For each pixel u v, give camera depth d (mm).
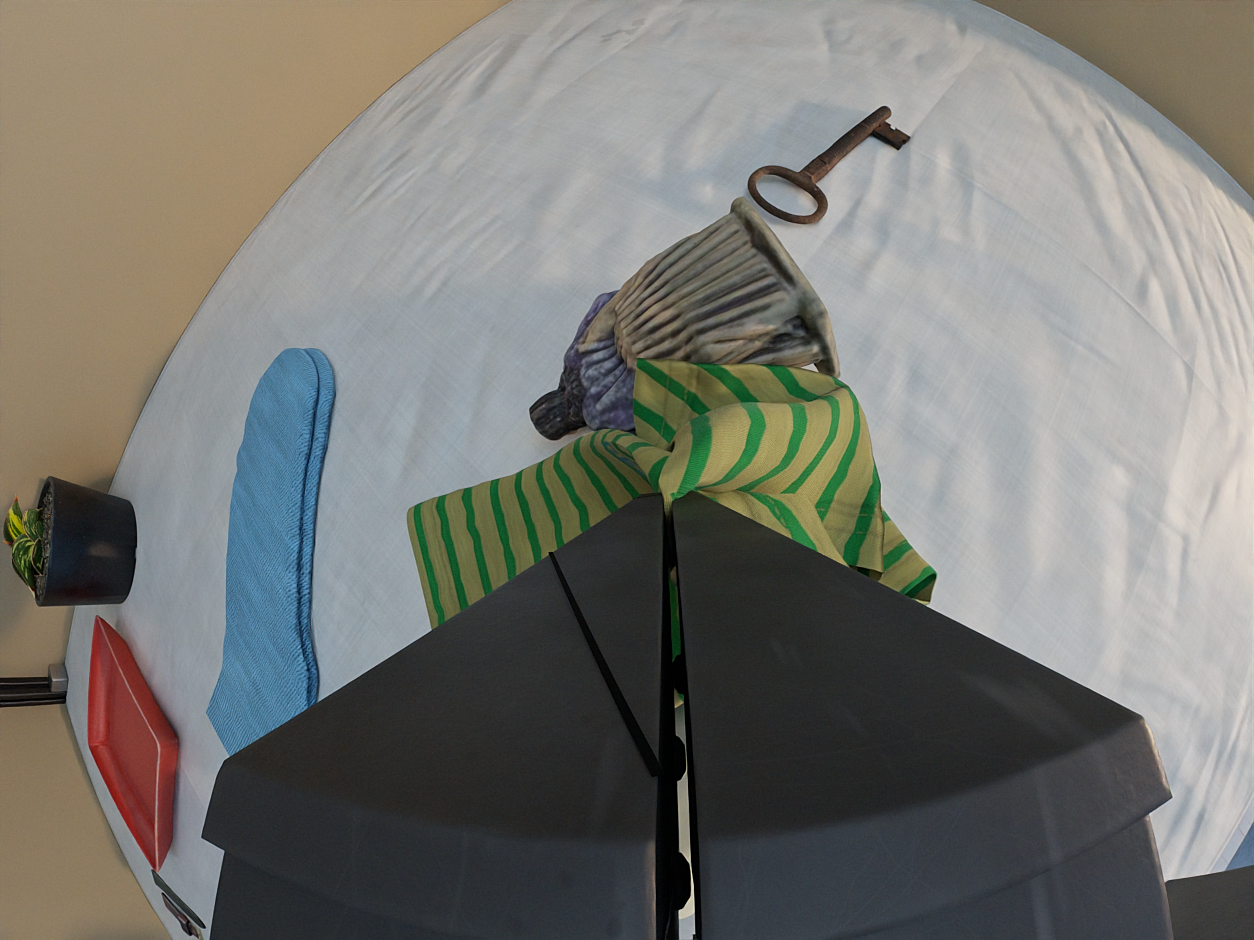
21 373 171
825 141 212
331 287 261
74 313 200
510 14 321
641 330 151
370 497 217
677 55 252
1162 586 128
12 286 134
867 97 215
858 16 238
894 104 210
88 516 221
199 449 264
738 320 130
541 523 191
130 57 121
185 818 204
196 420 273
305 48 233
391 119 304
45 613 254
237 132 242
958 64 211
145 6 101
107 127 142
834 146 199
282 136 279
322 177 306
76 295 194
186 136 206
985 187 188
